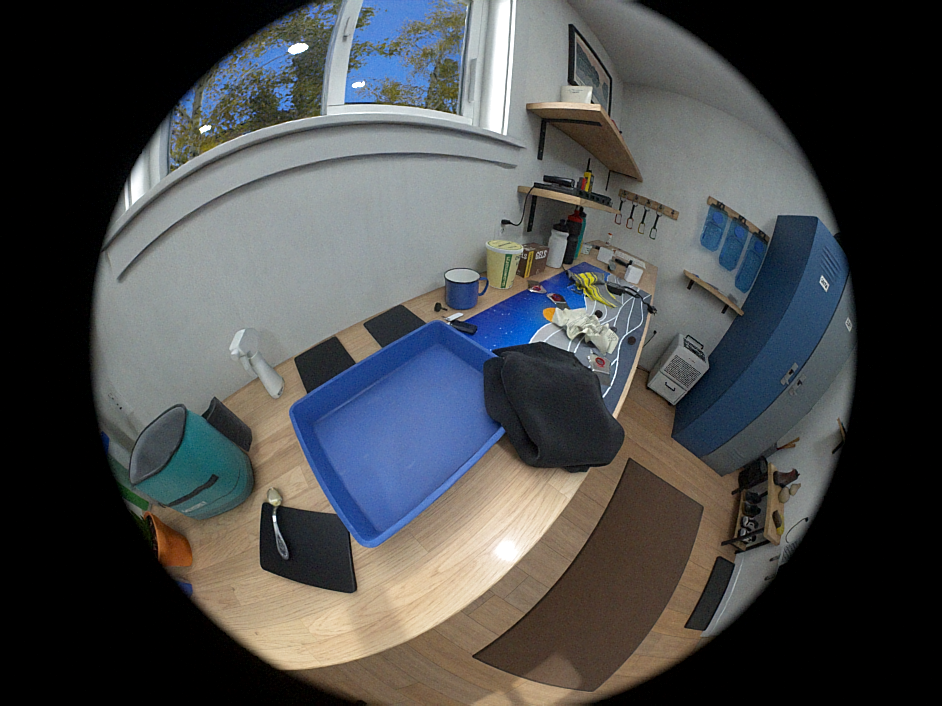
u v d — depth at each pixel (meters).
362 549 0.163
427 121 0.278
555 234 0.736
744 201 0.409
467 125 0.333
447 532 0.198
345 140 0.223
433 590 0.135
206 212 0.115
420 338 0.402
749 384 0.540
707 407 0.831
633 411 1.317
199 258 0.142
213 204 0.120
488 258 0.595
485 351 0.360
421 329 0.395
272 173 0.172
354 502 0.205
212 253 0.161
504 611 0.447
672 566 0.404
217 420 0.147
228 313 0.233
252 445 0.223
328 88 0.150
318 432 0.273
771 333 0.376
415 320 0.486
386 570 0.147
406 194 0.394
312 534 0.154
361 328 0.472
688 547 0.453
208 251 0.153
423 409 0.329
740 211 0.479
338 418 0.298
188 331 0.163
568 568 0.602
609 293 0.674
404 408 0.327
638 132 0.739
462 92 0.335
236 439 0.177
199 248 0.134
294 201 0.241
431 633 0.327
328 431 0.278
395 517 0.203
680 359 1.143
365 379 0.340
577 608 0.400
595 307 0.608
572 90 0.354
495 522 0.211
